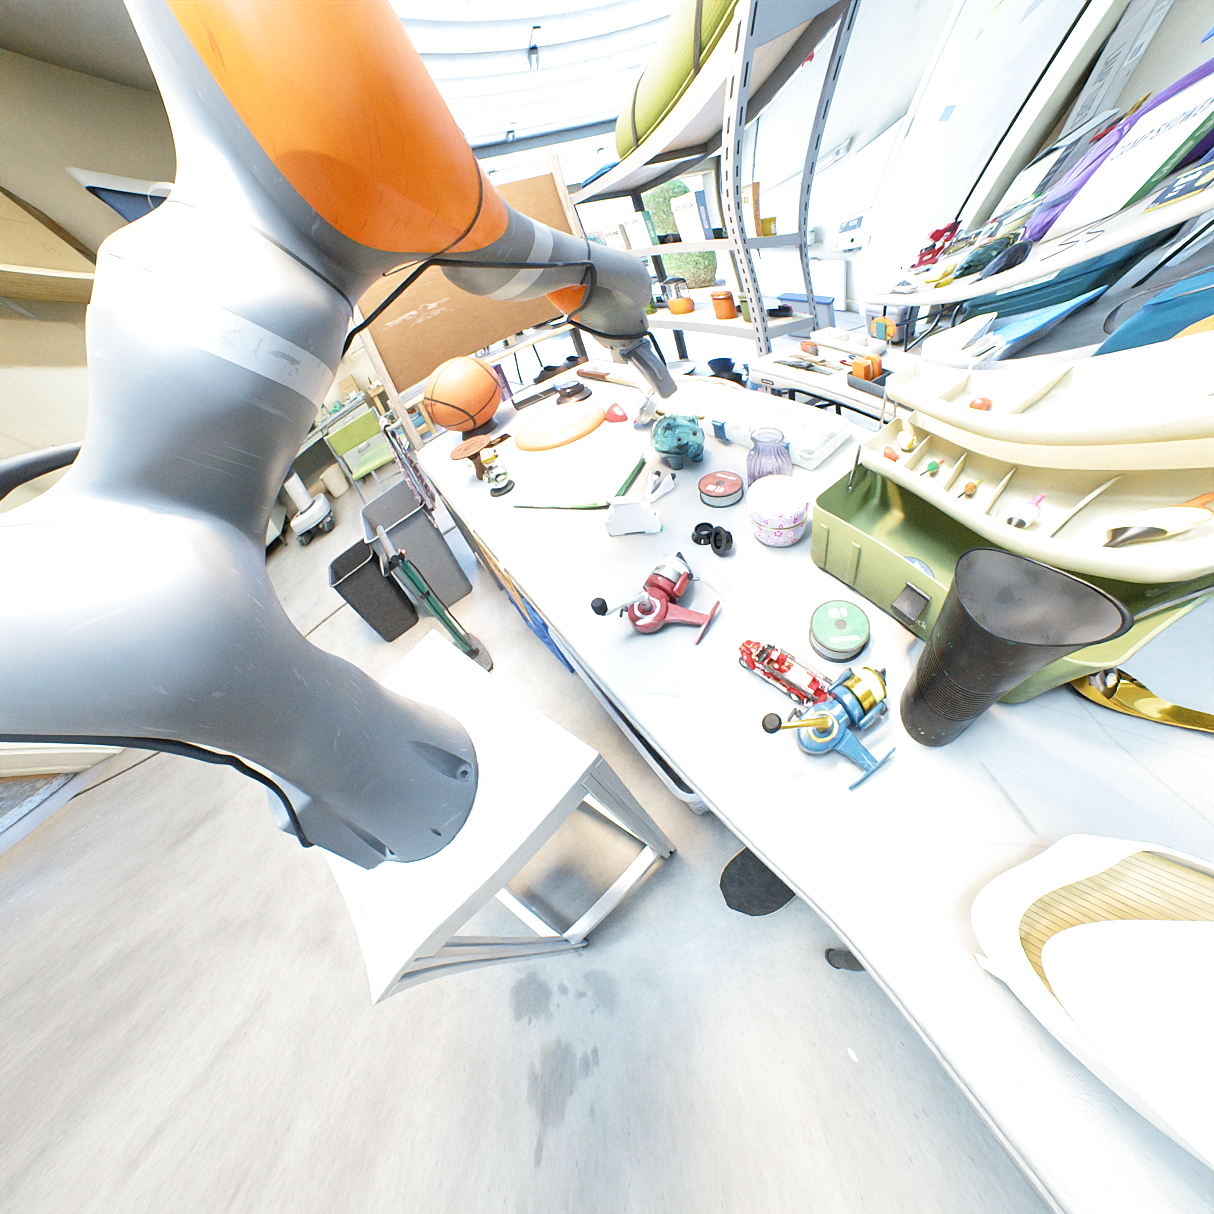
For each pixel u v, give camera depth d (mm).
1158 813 259
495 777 479
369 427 2159
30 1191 854
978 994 221
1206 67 1368
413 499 1904
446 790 433
